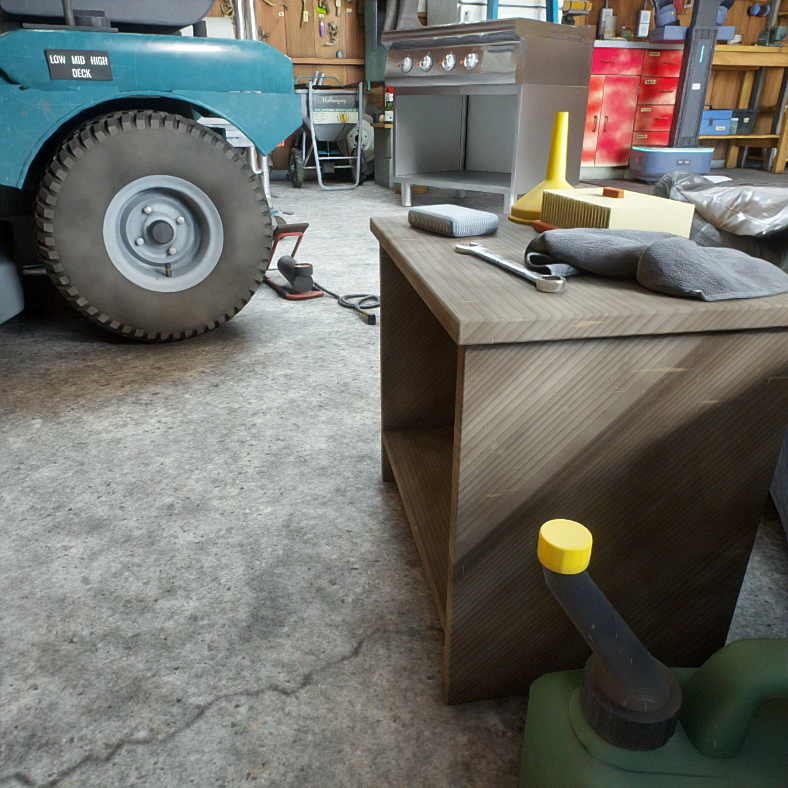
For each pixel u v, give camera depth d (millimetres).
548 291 478
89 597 716
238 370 1333
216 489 919
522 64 2775
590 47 3119
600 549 541
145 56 1232
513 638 567
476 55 2869
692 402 495
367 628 675
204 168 1347
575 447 493
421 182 3372
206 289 1447
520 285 500
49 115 1184
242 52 1318
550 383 466
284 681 613
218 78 1308
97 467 974
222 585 735
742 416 509
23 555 783
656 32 4233
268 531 829
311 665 630
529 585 544
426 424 910
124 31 1574
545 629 569
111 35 1196
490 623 554
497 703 591
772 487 687
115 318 1375
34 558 778
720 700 373
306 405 1178
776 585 738
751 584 739
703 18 4023
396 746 551
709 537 558
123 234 1395
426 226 710
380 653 644
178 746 550
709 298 458
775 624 682
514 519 512
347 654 643
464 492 492
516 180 2990
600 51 4478
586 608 343
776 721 397
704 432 509
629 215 584
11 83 1144
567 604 344
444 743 553
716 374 488
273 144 1398
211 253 1448
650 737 361
